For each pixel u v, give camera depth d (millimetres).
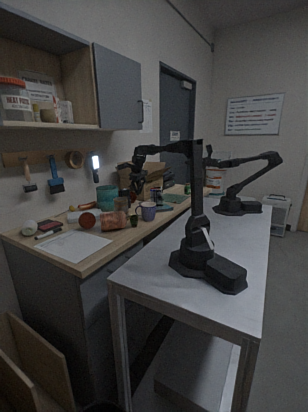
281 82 2727
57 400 1117
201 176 718
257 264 791
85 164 1463
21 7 998
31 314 1163
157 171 1525
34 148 1157
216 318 560
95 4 1323
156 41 1897
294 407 1118
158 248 914
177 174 2871
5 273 1138
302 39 2510
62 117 1140
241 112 3055
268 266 2317
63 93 1229
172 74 2313
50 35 933
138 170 1010
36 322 1156
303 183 2898
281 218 2884
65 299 889
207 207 1429
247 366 553
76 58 1111
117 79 1208
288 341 1474
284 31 2574
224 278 649
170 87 2356
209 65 2996
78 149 1372
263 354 1389
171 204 1497
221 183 3210
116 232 1069
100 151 1558
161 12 1888
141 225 1149
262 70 2797
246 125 3068
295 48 2565
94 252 884
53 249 912
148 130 2015
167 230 1087
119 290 712
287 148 2893
